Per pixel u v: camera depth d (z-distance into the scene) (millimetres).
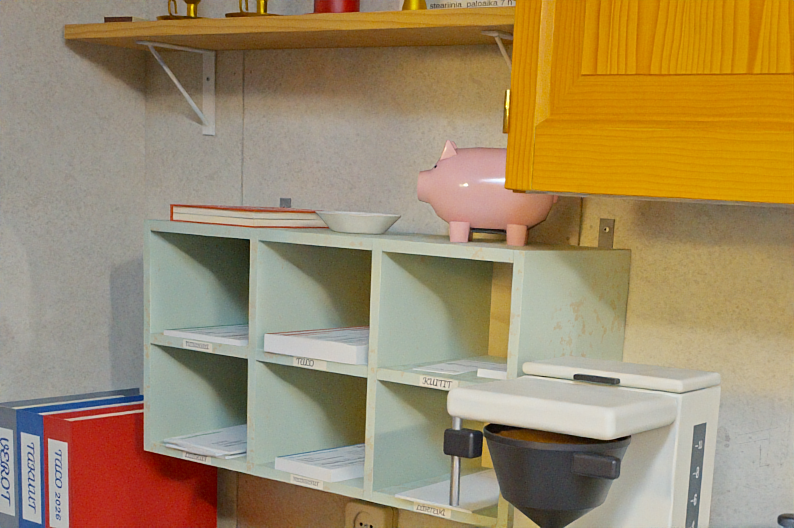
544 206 1589
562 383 1373
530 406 1261
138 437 1973
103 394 2135
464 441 1306
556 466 1264
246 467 1783
